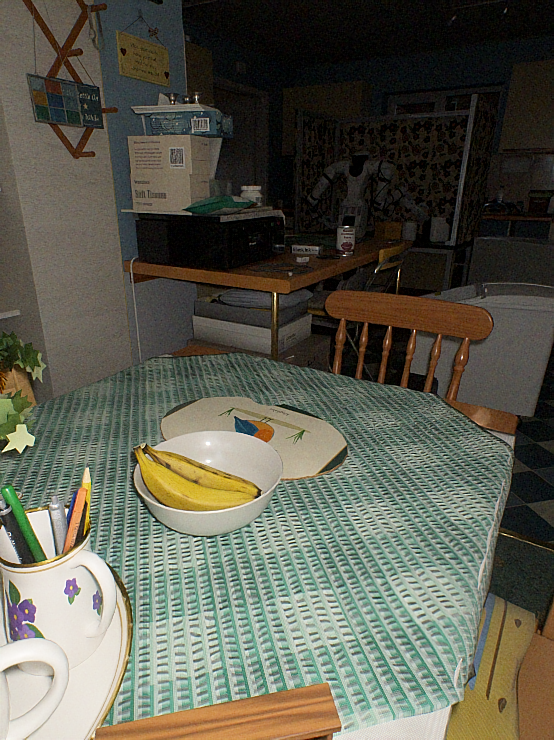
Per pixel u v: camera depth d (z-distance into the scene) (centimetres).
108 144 161.2
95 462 75.2
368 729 39.2
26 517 43.7
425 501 66.8
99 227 164.1
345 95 511.7
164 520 56.0
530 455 224.7
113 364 181.2
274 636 46.7
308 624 48.0
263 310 177.8
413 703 40.5
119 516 62.8
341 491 68.7
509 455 78.7
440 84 491.3
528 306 220.3
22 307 155.0
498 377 239.0
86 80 150.1
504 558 162.8
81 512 39.1
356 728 39.1
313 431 84.7
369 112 531.1
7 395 54.3
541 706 70.5
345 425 87.5
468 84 479.2
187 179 149.9
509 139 449.7
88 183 157.3
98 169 159.6
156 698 40.9
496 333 231.8
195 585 52.4
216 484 63.4
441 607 49.7
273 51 488.5
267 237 174.7
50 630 40.9
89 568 39.7
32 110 137.6
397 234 420.5
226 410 92.2
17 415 53.8
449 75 485.1
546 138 435.6
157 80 172.3
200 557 56.3
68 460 75.7
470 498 67.4
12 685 41.8
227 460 70.1
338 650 45.3
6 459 75.9
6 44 128.7
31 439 54.7
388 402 96.9
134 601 50.2
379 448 80.1
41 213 145.4
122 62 158.5
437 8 368.9
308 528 61.2
